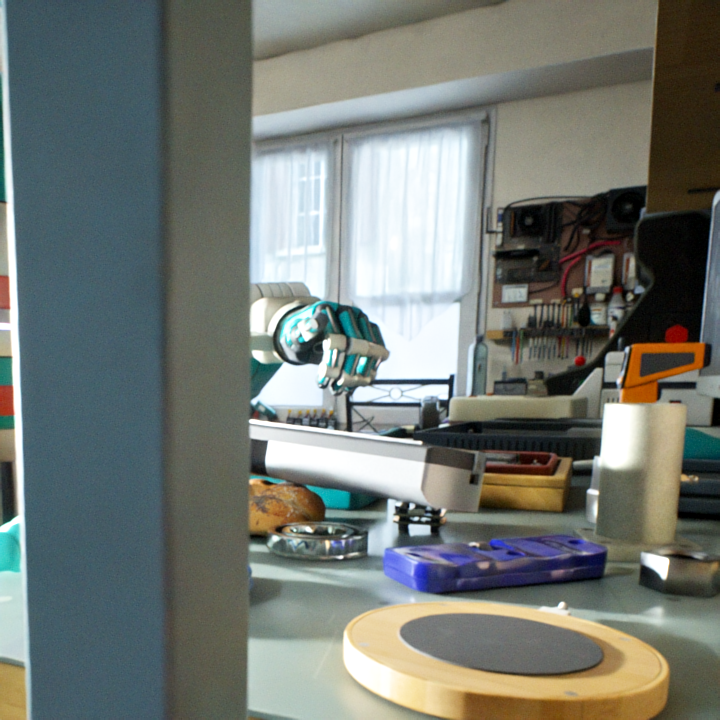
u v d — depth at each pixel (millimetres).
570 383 2098
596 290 3140
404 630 273
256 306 577
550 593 365
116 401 140
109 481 143
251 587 362
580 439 808
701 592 357
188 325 139
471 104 3266
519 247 3268
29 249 145
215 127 143
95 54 133
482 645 258
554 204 3175
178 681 145
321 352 544
